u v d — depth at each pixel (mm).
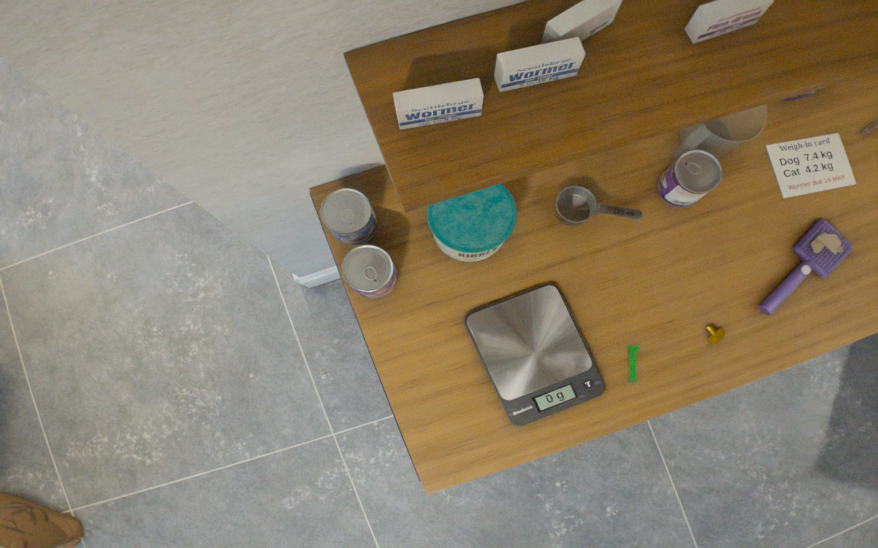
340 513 2065
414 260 1277
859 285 1270
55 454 2085
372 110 827
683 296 1267
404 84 832
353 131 1101
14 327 2145
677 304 1265
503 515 2065
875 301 1266
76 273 2172
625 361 1250
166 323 2149
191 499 2069
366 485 2078
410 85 831
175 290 2164
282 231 1523
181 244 2186
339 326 2149
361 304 1265
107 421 2102
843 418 2105
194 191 1124
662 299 1267
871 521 2054
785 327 1259
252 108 907
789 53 840
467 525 2061
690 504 2068
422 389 1243
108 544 2044
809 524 2055
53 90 694
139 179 2218
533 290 1255
